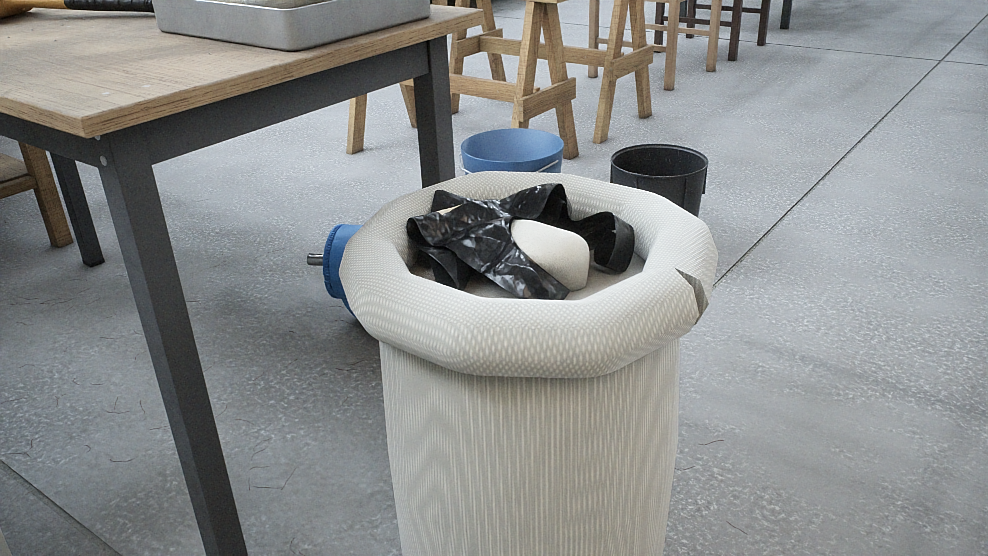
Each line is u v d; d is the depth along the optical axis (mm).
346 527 1316
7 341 1869
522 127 2526
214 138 926
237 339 1841
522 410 854
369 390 1649
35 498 1402
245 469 1449
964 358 1677
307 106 1024
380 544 1281
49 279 2142
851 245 2156
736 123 3115
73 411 1621
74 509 1374
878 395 1576
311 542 1290
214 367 1744
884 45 4175
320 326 1880
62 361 1786
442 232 1001
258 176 2779
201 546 1290
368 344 1804
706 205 2426
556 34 2548
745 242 2194
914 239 2175
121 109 782
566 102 2699
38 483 1436
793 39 4372
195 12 1045
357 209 2491
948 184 2505
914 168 2634
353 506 1357
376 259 895
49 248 2315
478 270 945
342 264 955
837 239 2191
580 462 895
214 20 1028
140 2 1206
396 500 1068
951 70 3694
